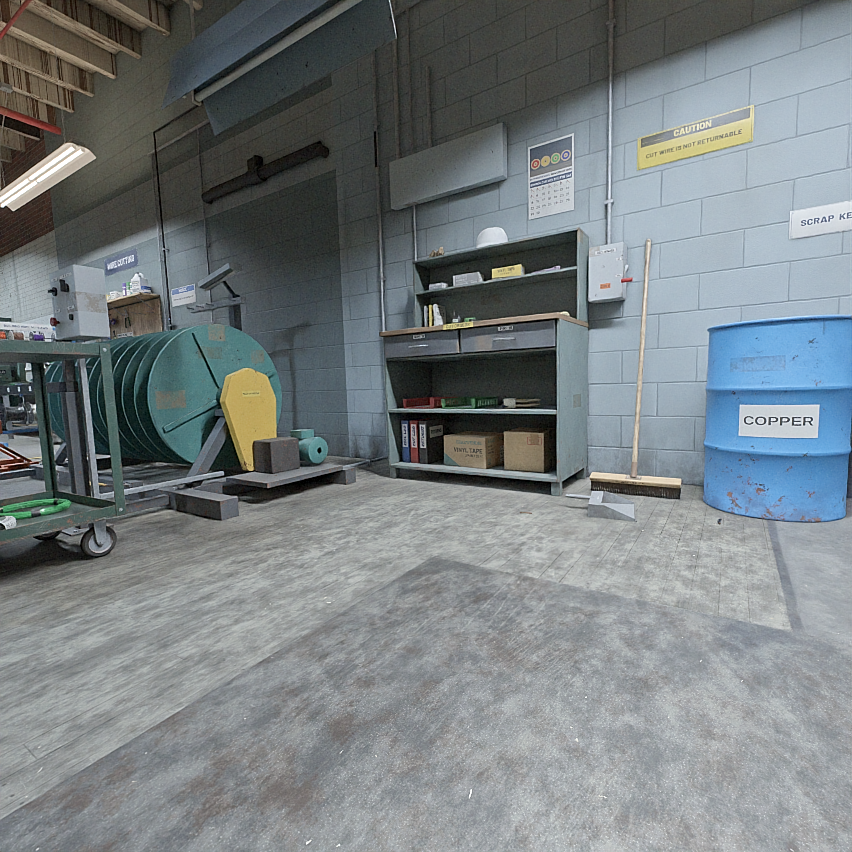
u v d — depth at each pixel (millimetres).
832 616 1241
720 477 2229
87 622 1332
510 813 629
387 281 3818
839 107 2254
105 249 6310
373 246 3859
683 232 2657
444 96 3373
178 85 2252
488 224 3291
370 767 711
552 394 3120
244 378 2840
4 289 8492
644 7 2647
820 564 1576
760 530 1935
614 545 1814
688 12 2539
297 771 708
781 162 2392
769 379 2018
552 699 850
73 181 6609
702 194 2589
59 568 1753
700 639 1028
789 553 1680
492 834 600
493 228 3079
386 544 1905
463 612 1181
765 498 2069
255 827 620
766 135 2413
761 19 2377
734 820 609
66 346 1691
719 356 2203
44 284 7512
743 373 2090
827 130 2285
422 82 3458
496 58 3138
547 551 1773
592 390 3021
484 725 791
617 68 2753
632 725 780
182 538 2064
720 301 2595
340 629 1117
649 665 941
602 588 1447
